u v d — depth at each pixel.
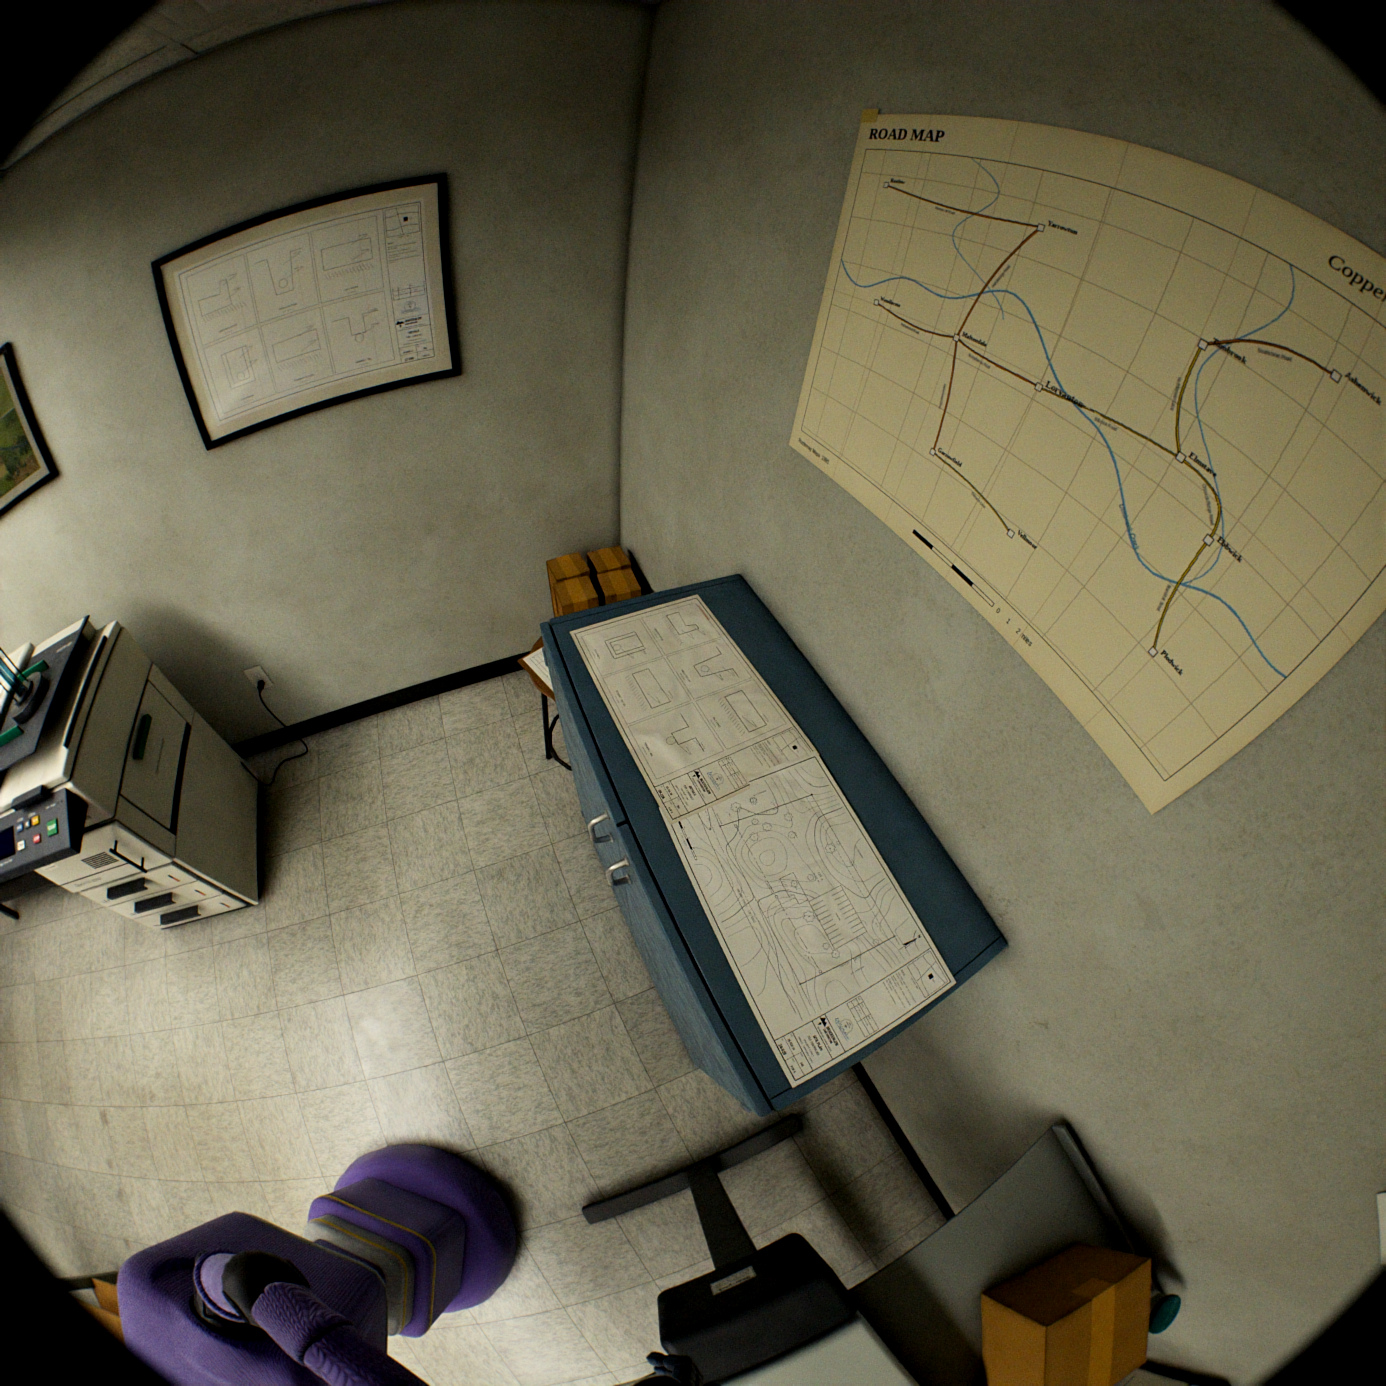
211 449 0.842
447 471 1.337
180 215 0.354
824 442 0.704
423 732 1.879
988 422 0.451
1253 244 0.133
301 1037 1.045
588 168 0.823
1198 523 0.289
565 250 0.990
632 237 1.012
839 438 0.672
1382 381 0.093
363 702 1.812
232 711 1.447
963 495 0.519
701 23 0.422
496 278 0.970
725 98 0.513
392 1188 0.722
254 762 1.623
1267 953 0.259
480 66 0.477
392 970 1.285
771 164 0.529
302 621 1.404
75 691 0.626
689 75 0.540
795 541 0.864
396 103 0.467
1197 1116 0.298
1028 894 0.577
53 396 0.374
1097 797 0.457
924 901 0.662
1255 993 0.265
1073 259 0.281
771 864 0.677
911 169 0.361
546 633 0.905
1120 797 0.428
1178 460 0.286
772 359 0.740
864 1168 1.070
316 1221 0.445
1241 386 0.207
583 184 0.855
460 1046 1.185
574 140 0.743
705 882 0.650
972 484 0.502
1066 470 0.392
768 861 0.680
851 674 0.833
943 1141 0.888
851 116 0.372
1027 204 0.284
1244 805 0.294
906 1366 0.245
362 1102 0.977
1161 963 0.385
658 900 0.629
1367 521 0.146
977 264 0.369
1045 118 0.206
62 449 0.481
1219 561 0.280
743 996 0.558
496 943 1.424
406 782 1.727
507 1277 0.709
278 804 1.541
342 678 1.673
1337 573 0.182
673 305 0.960
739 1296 0.341
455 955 1.369
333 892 1.396
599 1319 0.658
